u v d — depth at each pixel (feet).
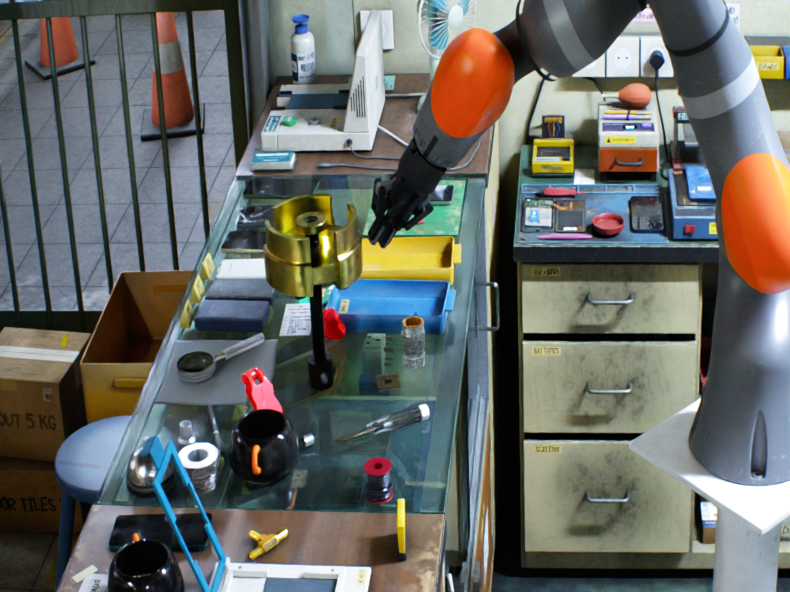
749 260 8.242
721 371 8.749
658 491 12.197
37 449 13.466
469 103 8.386
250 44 12.832
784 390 8.641
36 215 14.028
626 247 11.408
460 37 8.406
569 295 11.683
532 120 13.015
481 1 12.697
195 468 8.030
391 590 7.363
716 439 8.816
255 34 12.796
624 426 12.025
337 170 11.380
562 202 12.030
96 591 7.465
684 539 12.328
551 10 8.123
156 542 7.387
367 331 9.379
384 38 12.874
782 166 8.175
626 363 11.830
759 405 8.646
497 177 12.879
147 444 7.104
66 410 13.343
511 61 8.405
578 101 12.907
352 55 12.994
